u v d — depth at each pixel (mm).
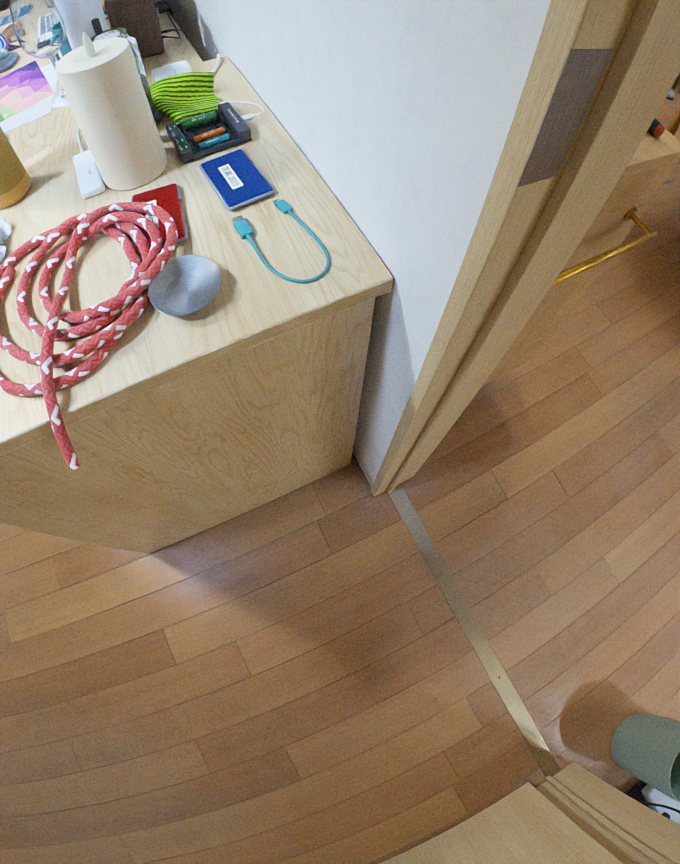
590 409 1162
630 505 1024
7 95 705
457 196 287
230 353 413
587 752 726
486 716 790
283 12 405
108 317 399
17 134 589
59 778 665
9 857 513
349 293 428
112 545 773
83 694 782
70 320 396
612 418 1148
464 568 961
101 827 615
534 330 866
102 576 926
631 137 226
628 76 161
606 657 839
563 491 1049
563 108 178
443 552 981
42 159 547
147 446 495
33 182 521
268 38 479
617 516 1012
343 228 470
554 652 855
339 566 964
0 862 496
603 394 1185
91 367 374
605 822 466
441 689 826
